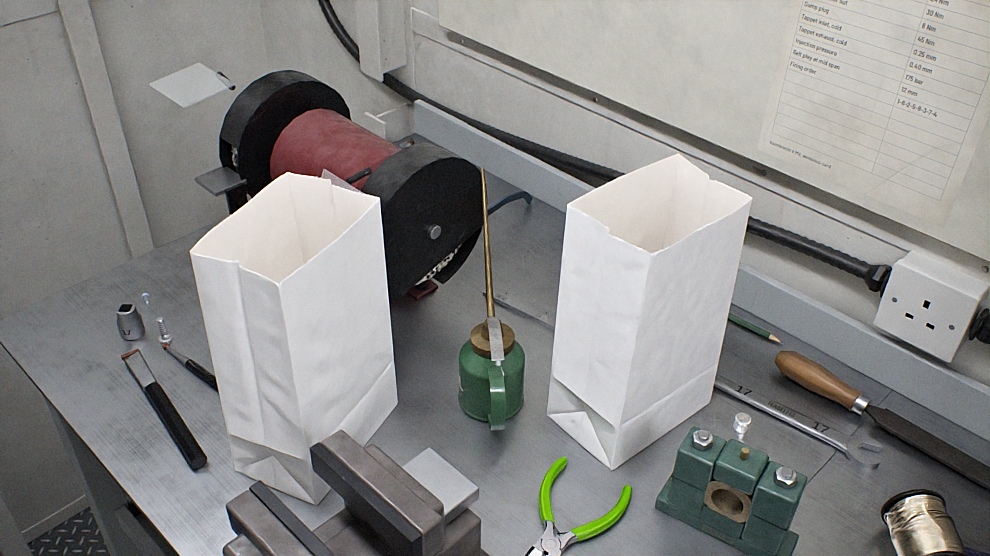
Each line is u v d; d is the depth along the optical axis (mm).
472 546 759
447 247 1012
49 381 976
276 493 862
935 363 942
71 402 952
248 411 810
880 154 887
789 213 1021
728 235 798
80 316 1062
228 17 1624
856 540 831
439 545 715
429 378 989
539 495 856
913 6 803
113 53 1500
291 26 1612
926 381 951
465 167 970
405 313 1076
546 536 817
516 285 1122
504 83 1271
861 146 897
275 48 1686
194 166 1716
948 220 867
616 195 833
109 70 1508
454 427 933
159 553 1206
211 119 1696
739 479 772
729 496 818
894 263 954
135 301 1085
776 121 955
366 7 1301
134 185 1577
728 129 1004
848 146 908
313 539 646
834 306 1033
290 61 1667
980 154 818
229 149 1091
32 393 1685
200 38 1603
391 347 903
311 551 639
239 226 778
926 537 773
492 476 883
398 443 915
